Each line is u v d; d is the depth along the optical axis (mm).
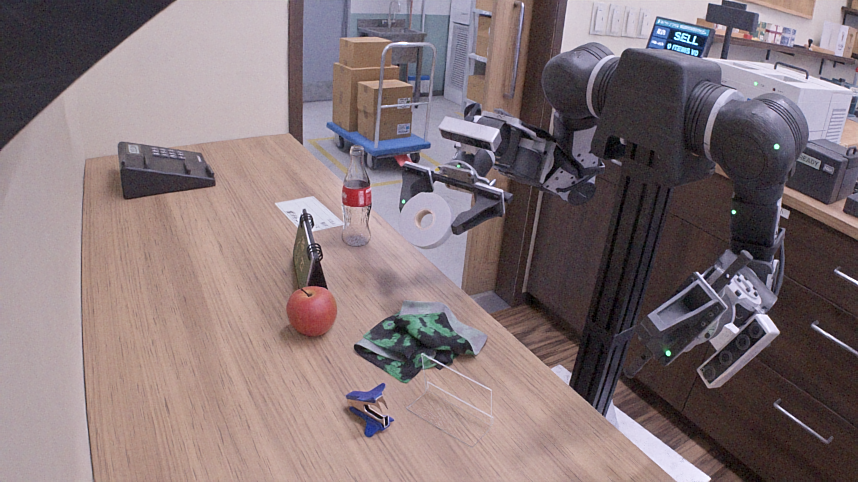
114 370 641
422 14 5345
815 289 1273
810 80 1522
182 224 1008
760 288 622
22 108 129
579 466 574
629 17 2024
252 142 1458
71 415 481
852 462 1198
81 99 1235
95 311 743
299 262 851
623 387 1958
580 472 566
